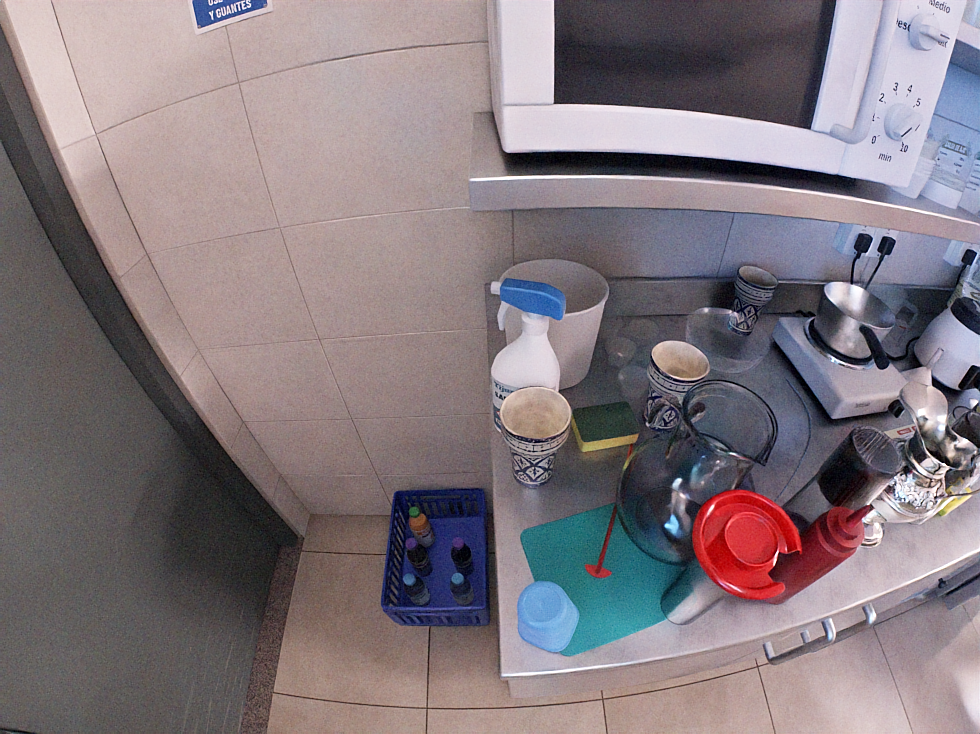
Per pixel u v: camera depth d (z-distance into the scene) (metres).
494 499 0.565
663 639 0.404
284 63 0.521
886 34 0.182
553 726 0.933
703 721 0.885
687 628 0.409
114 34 0.423
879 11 0.195
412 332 0.911
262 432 1.141
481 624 1.156
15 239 0.449
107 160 0.573
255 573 1.182
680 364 0.606
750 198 0.315
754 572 0.283
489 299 0.831
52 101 0.418
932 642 0.854
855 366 0.619
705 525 0.320
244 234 0.724
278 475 1.284
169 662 0.712
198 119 0.560
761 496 0.324
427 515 1.440
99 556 0.601
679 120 0.283
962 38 0.289
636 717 0.926
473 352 0.954
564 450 0.620
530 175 0.310
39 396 0.513
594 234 0.760
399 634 1.156
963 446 0.327
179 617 0.793
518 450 0.496
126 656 0.593
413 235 0.752
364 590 1.268
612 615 0.428
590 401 0.692
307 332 0.897
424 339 0.924
